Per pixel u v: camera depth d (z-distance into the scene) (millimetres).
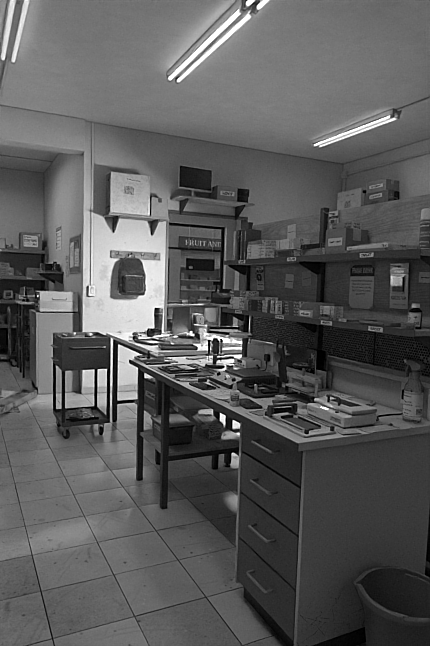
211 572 2224
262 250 2694
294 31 3361
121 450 3795
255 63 3863
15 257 7980
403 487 1809
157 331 4305
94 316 5609
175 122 5337
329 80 4138
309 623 1675
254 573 1896
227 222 9547
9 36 3472
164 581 2146
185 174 5770
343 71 3958
